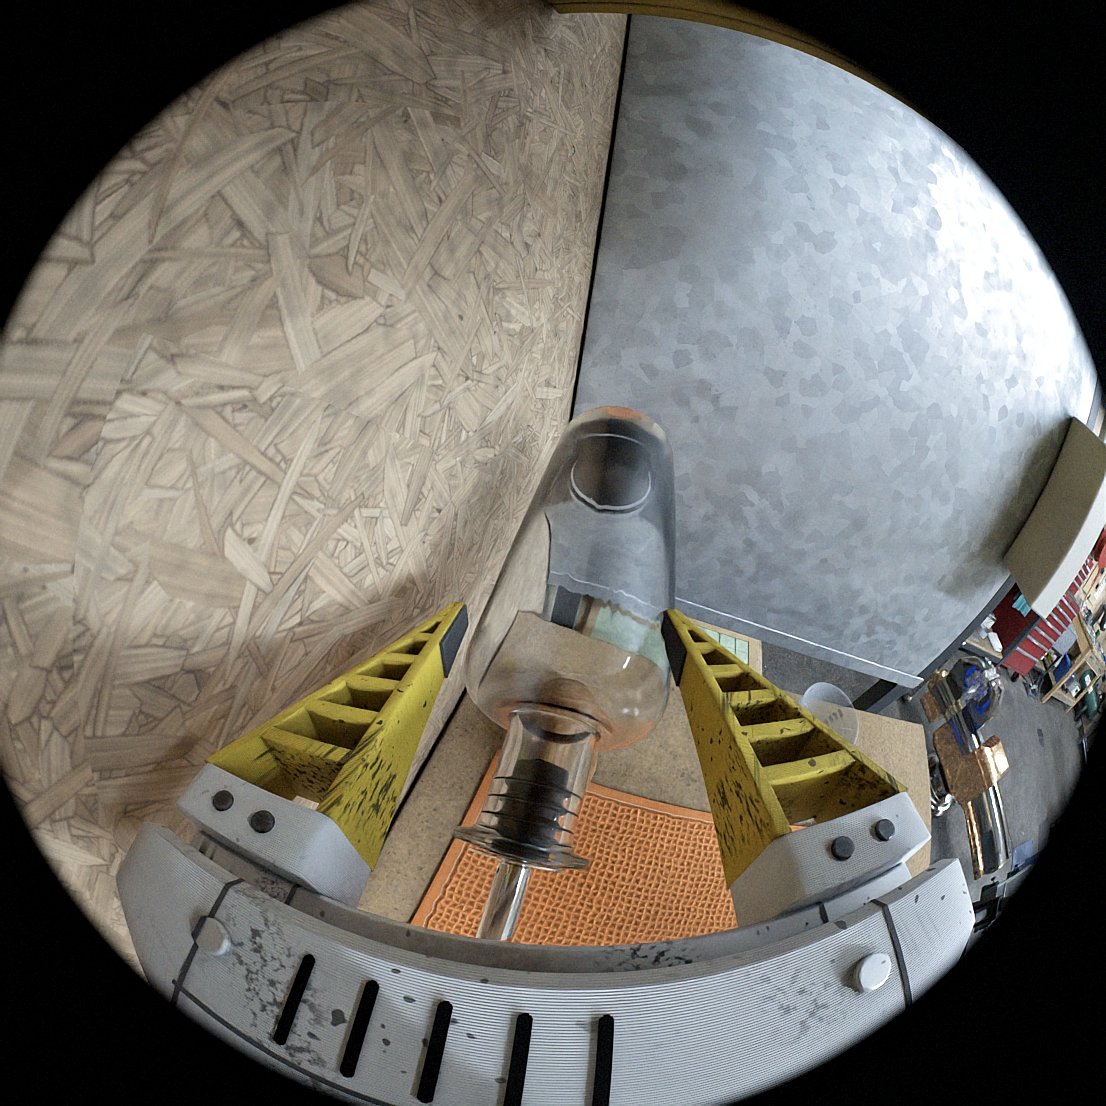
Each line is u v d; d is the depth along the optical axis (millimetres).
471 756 284
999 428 170
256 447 76
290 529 97
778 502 355
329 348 86
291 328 71
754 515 376
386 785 62
